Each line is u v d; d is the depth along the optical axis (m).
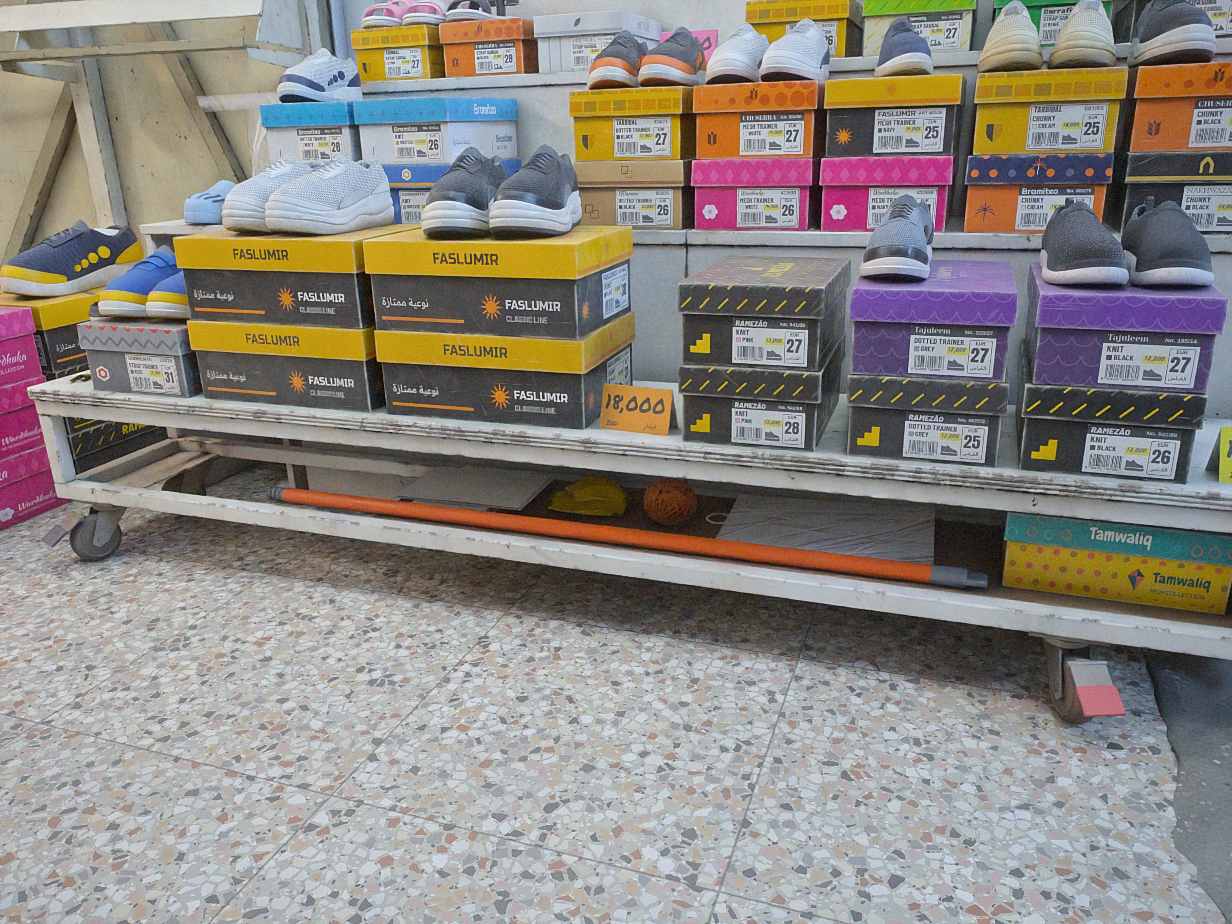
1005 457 1.020
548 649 1.212
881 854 0.858
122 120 2.019
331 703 1.111
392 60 1.610
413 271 1.155
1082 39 1.082
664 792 0.946
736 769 0.977
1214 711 1.039
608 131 1.290
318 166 1.382
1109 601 1.034
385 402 1.281
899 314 0.968
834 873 0.838
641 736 1.034
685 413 1.088
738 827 0.897
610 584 1.378
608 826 0.903
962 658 1.164
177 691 1.144
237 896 0.833
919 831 0.885
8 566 1.496
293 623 1.295
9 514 1.642
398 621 1.292
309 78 1.459
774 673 1.144
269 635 1.266
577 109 1.291
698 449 1.082
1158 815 0.896
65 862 0.878
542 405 1.162
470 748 1.023
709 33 1.453
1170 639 0.974
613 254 1.185
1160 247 0.908
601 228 1.219
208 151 1.991
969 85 1.321
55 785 0.984
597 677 1.147
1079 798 0.921
